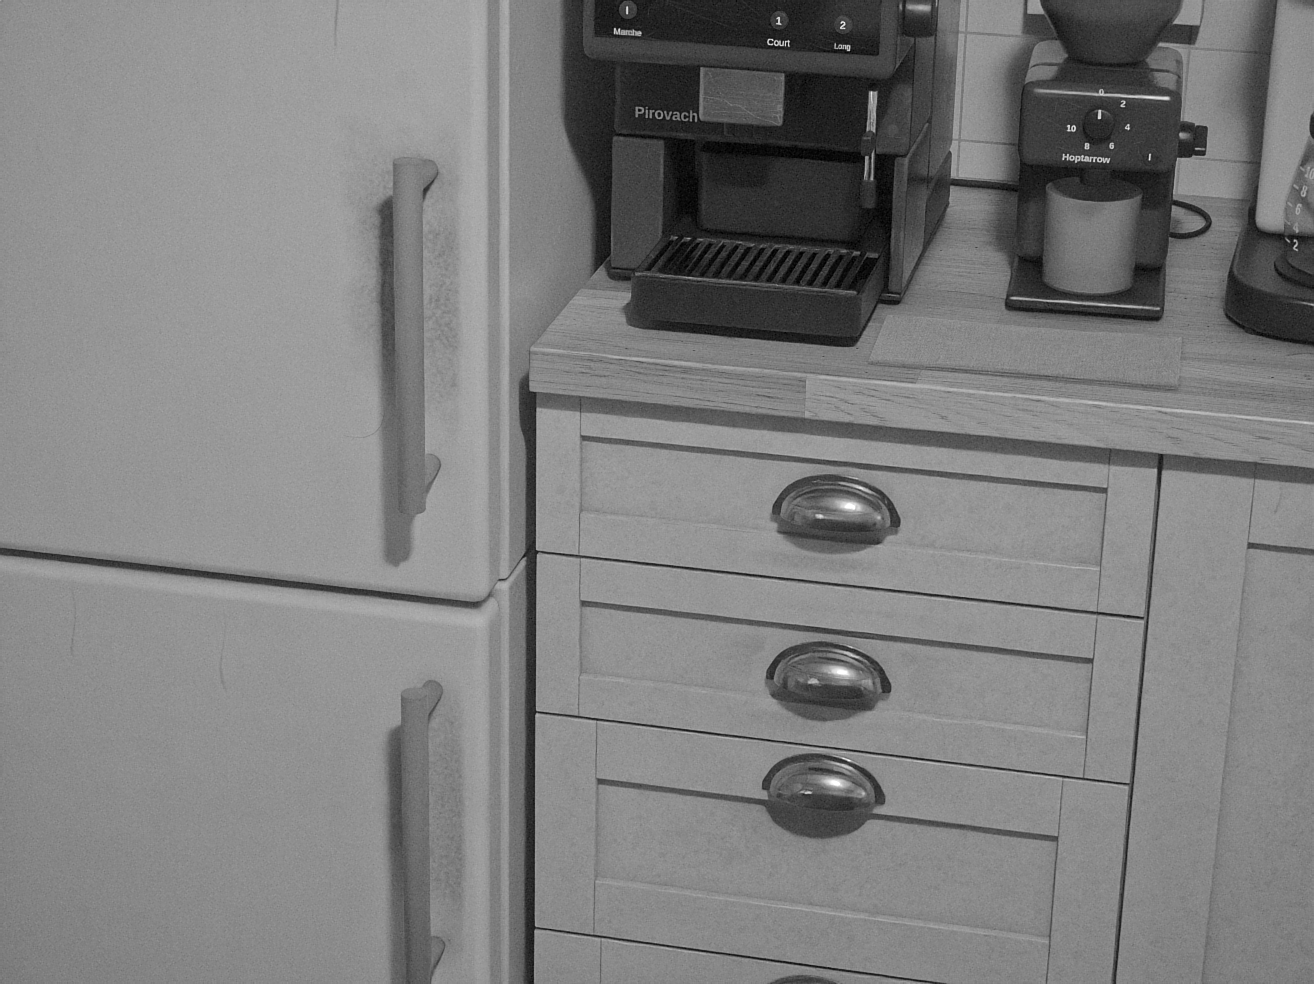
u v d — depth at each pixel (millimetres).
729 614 2339
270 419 2290
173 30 2190
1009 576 2270
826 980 2438
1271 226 2455
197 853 2456
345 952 2457
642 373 2259
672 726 2388
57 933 2521
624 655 2384
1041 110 2336
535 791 2441
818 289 2264
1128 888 2343
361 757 2383
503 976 2506
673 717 2385
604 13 2237
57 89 2230
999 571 2270
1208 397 2193
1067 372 2230
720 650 2361
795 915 2426
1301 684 2253
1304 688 2254
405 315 2163
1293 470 2184
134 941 2505
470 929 2419
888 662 2330
